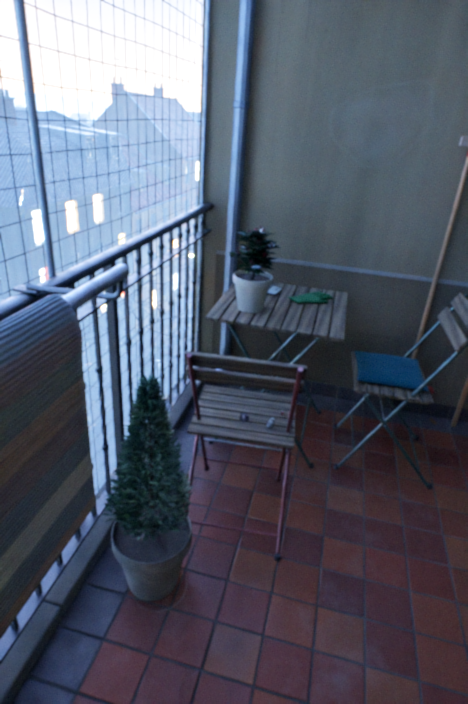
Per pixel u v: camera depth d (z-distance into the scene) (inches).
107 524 68.32
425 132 81.10
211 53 84.08
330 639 57.21
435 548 70.74
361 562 67.62
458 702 51.76
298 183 89.95
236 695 51.00
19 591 30.48
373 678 53.45
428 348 97.52
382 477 84.38
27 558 30.77
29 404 28.15
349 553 68.90
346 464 87.01
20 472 28.39
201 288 104.77
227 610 59.71
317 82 81.91
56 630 56.07
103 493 70.25
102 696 50.07
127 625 57.17
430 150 82.08
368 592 63.32
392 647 56.81
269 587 63.03
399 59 77.54
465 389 95.89
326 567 66.46
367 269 93.73
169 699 50.23
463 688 53.11
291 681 52.61
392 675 53.87
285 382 55.46
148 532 54.33
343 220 90.83
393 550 69.91
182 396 100.66
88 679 51.48
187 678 52.21
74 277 49.38
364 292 95.79
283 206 92.53
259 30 80.72
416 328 96.32
